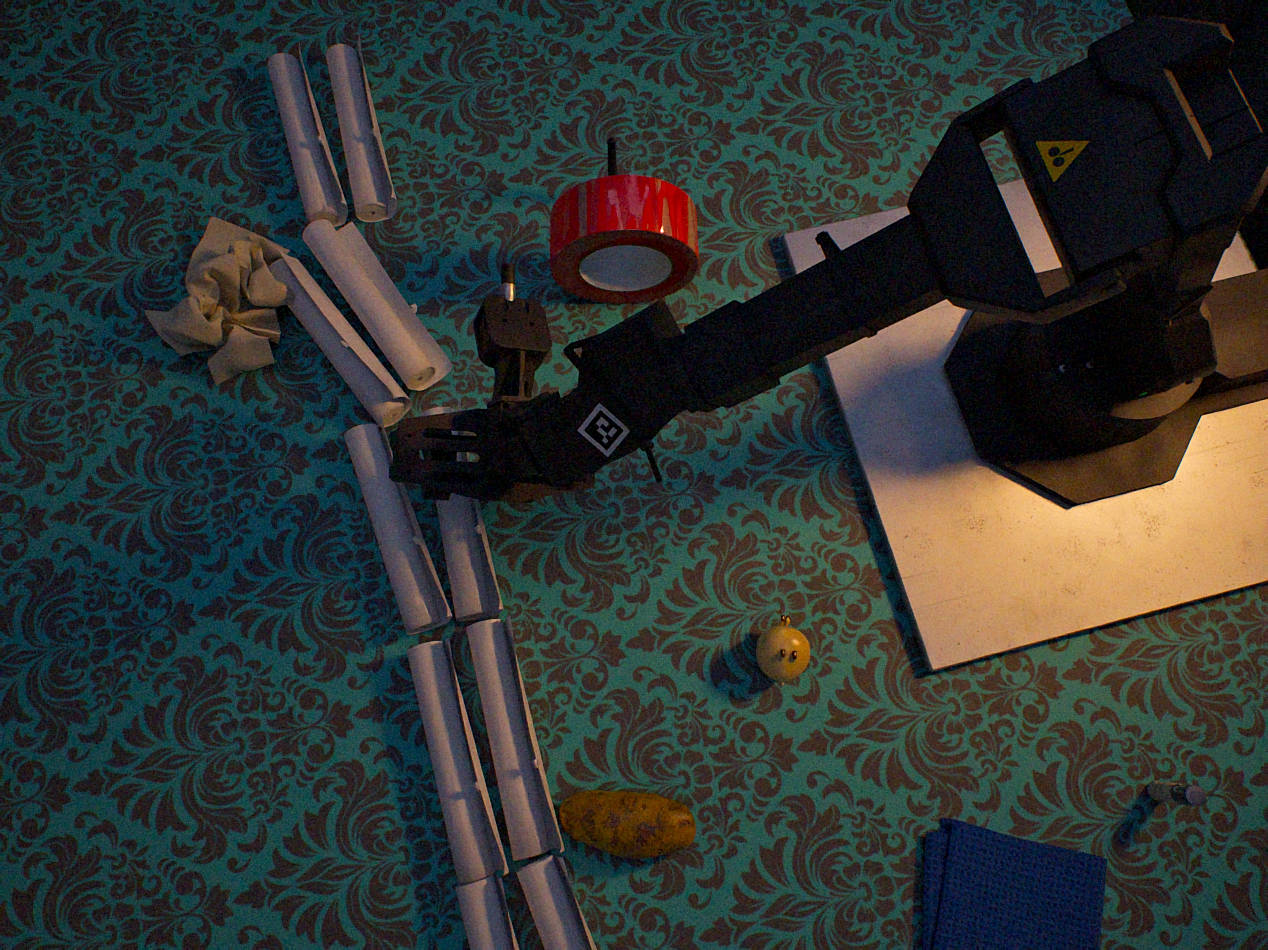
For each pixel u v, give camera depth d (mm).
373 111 804
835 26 865
